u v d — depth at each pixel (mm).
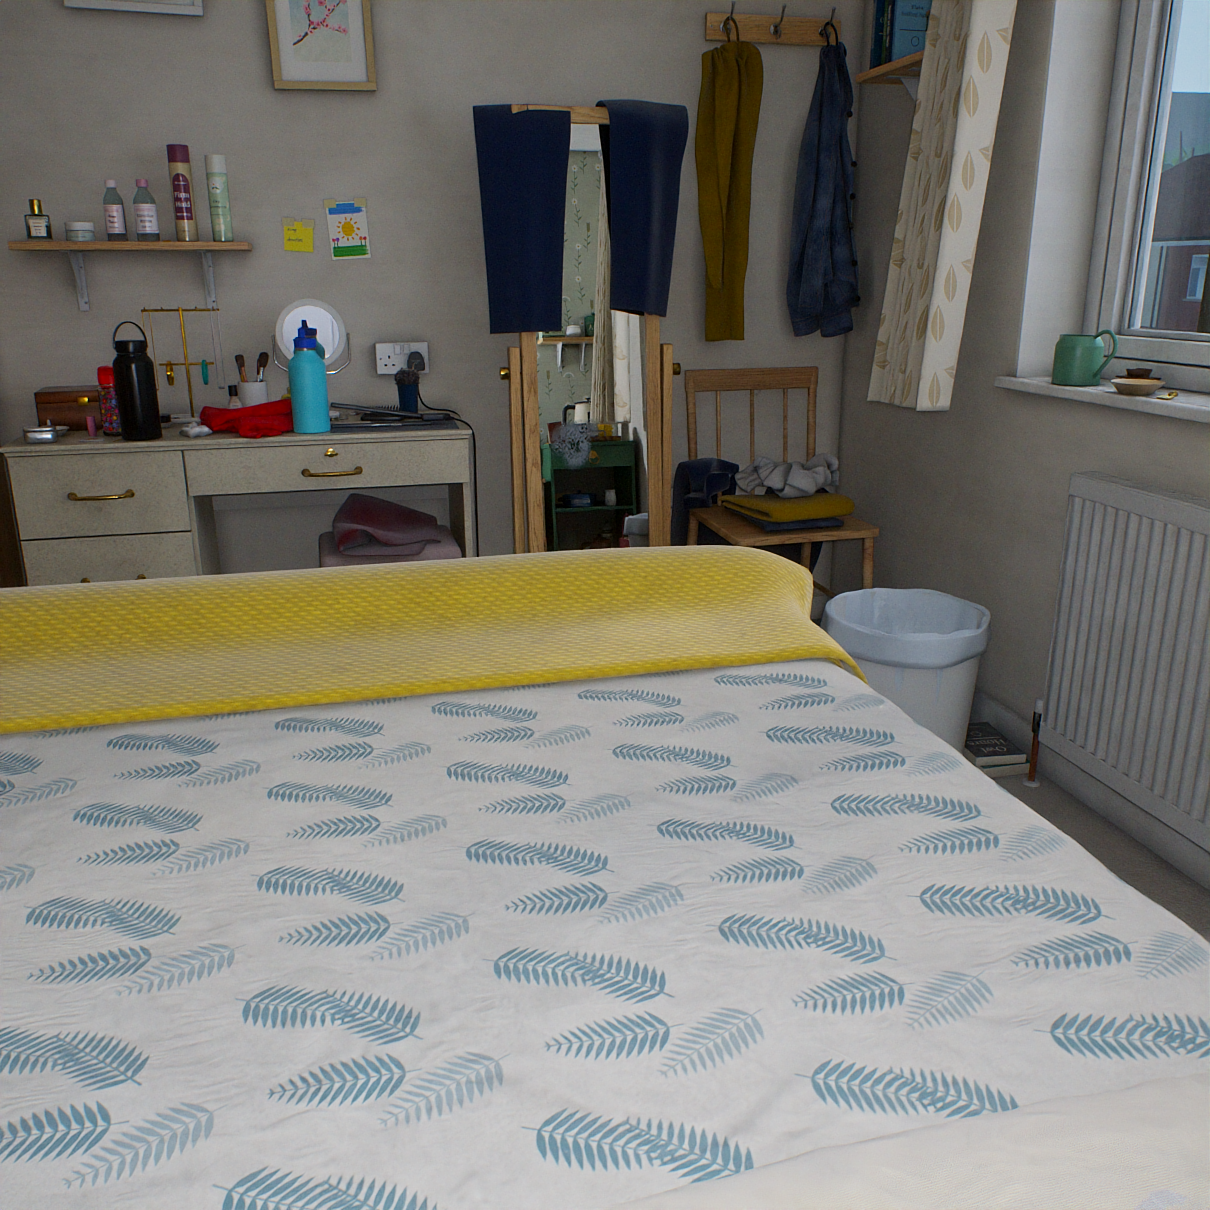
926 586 3042
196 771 1136
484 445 3229
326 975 805
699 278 3244
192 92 2784
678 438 3371
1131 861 2186
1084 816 2366
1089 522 2218
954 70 2395
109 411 2634
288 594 1524
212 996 784
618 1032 747
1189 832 2005
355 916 879
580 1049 730
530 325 2898
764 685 1355
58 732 1242
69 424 2751
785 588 1664
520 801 1067
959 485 2842
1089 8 2357
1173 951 824
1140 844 2250
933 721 2305
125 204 2819
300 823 1028
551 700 1322
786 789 1089
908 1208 521
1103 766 2224
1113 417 2261
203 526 2817
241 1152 644
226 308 2949
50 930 864
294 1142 652
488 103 2964
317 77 2825
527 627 1513
